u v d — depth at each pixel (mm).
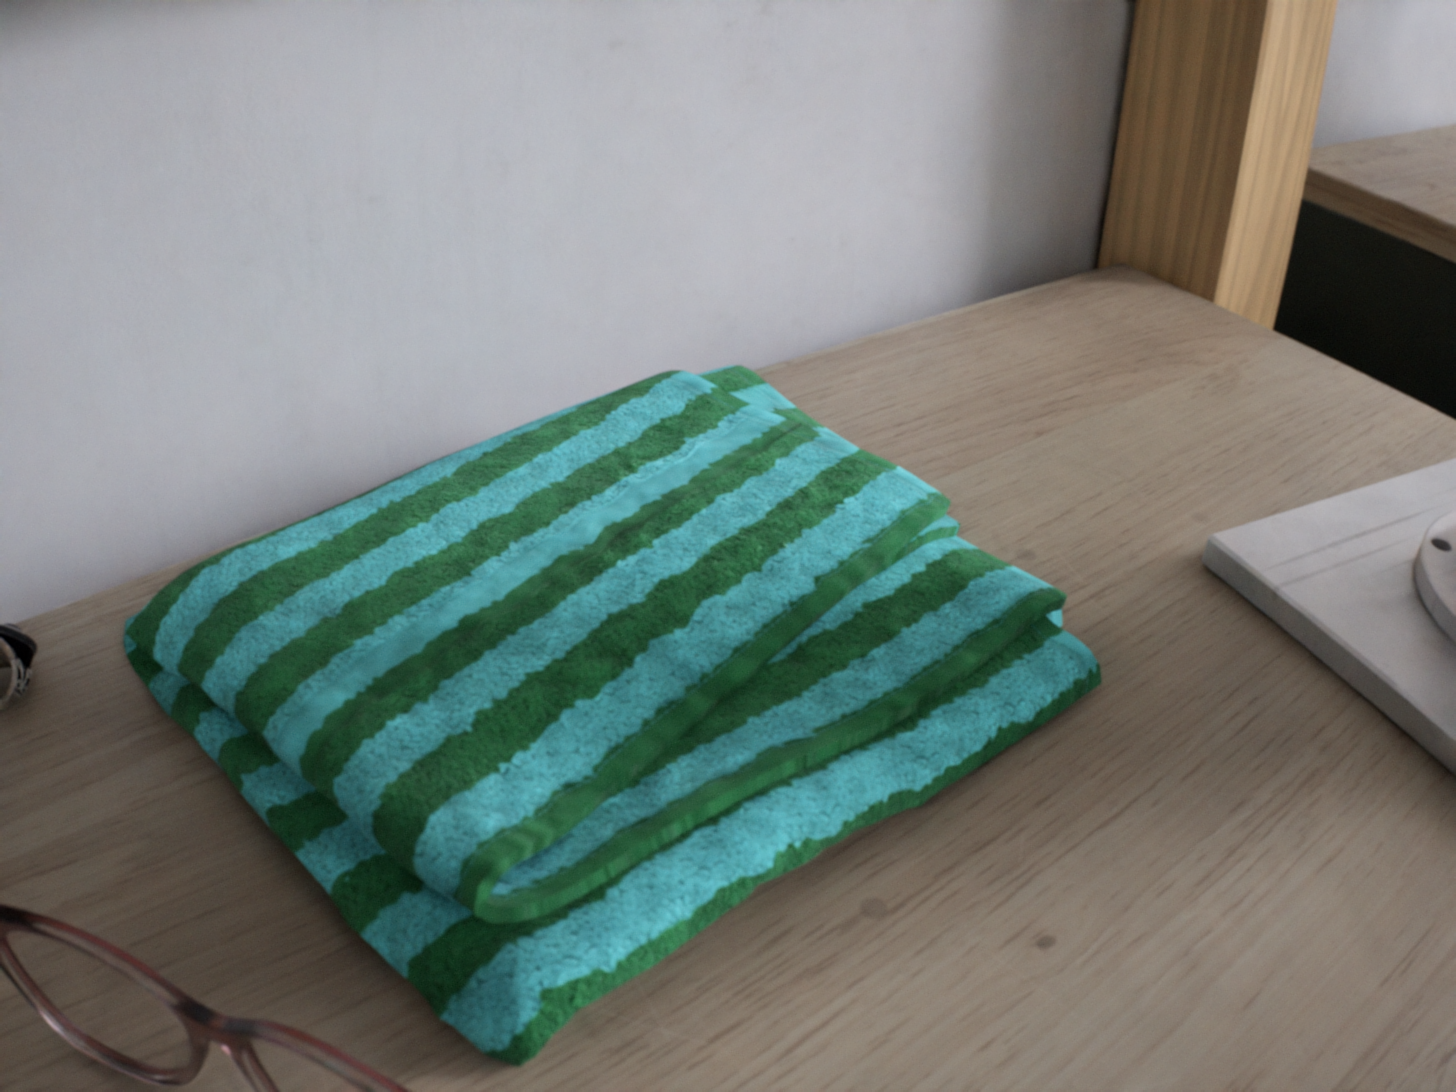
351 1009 288
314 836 314
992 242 694
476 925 289
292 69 412
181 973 291
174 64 384
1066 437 533
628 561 390
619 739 333
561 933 285
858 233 626
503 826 295
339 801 308
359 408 499
